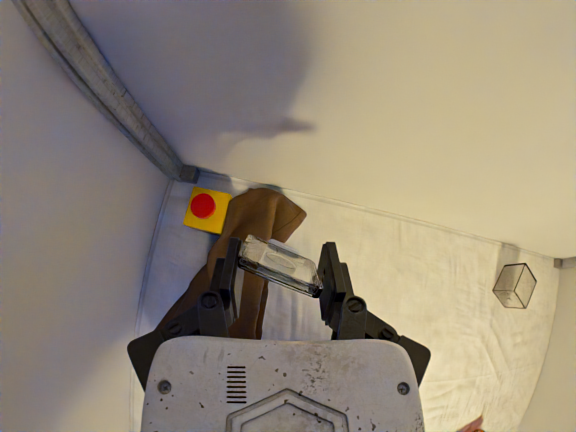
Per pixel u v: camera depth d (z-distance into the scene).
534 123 0.139
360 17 0.122
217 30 0.152
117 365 0.342
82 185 0.236
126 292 0.376
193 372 0.072
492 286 0.464
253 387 0.071
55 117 0.166
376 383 0.073
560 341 0.381
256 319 0.417
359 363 0.080
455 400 0.403
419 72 0.151
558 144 0.140
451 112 0.179
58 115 0.169
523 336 0.437
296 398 0.068
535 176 0.205
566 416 0.186
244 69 0.194
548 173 0.187
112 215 0.312
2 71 0.077
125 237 0.356
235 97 0.236
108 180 0.287
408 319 0.444
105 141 0.260
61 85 0.158
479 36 0.099
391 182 0.351
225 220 0.415
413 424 0.059
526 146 0.170
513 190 0.256
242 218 0.463
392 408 0.065
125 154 0.312
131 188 0.349
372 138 0.257
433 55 0.131
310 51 0.162
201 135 0.333
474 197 0.316
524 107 0.131
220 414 0.062
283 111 0.247
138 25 0.142
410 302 0.451
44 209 0.179
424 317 0.446
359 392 0.070
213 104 0.254
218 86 0.222
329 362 0.080
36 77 0.121
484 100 0.148
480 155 0.219
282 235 0.450
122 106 0.240
